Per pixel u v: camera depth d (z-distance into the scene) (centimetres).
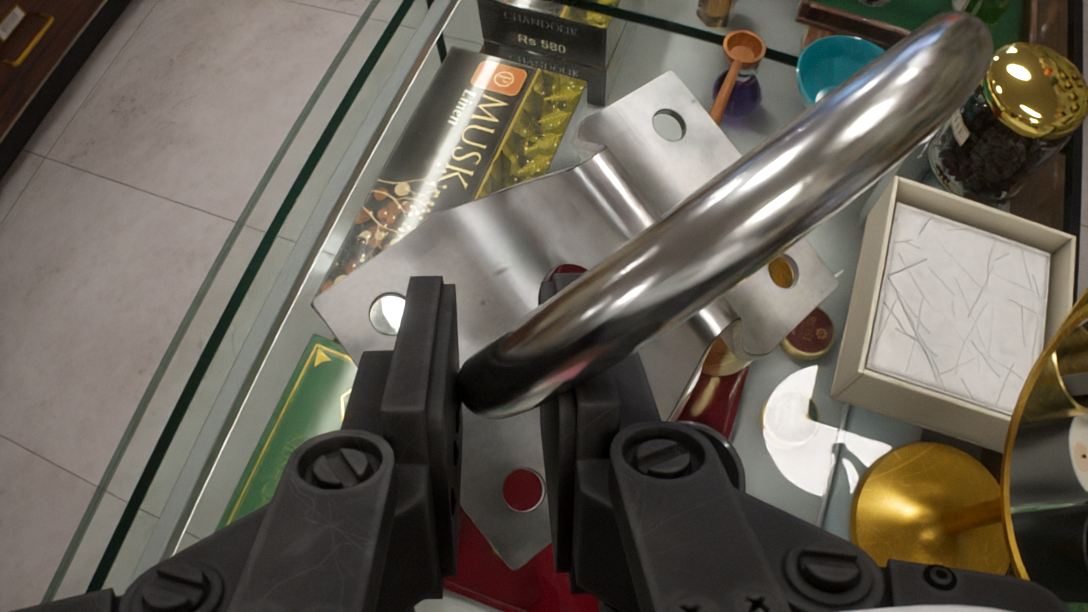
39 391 137.3
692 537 7.0
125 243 150.0
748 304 17.7
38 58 150.9
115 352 140.2
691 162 18.5
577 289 8.1
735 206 7.2
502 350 9.0
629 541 7.2
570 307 8.1
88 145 160.9
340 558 6.7
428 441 8.8
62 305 144.7
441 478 9.1
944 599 7.1
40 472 130.7
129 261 148.2
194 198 153.7
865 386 40.5
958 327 41.4
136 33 174.3
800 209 7.2
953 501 39.1
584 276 8.2
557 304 8.3
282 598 6.2
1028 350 40.6
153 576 6.9
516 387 9.0
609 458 8.4
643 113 18.5
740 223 7.2
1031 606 6.9
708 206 7.3
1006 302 41.9
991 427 39.2
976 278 42.6
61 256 149.4
